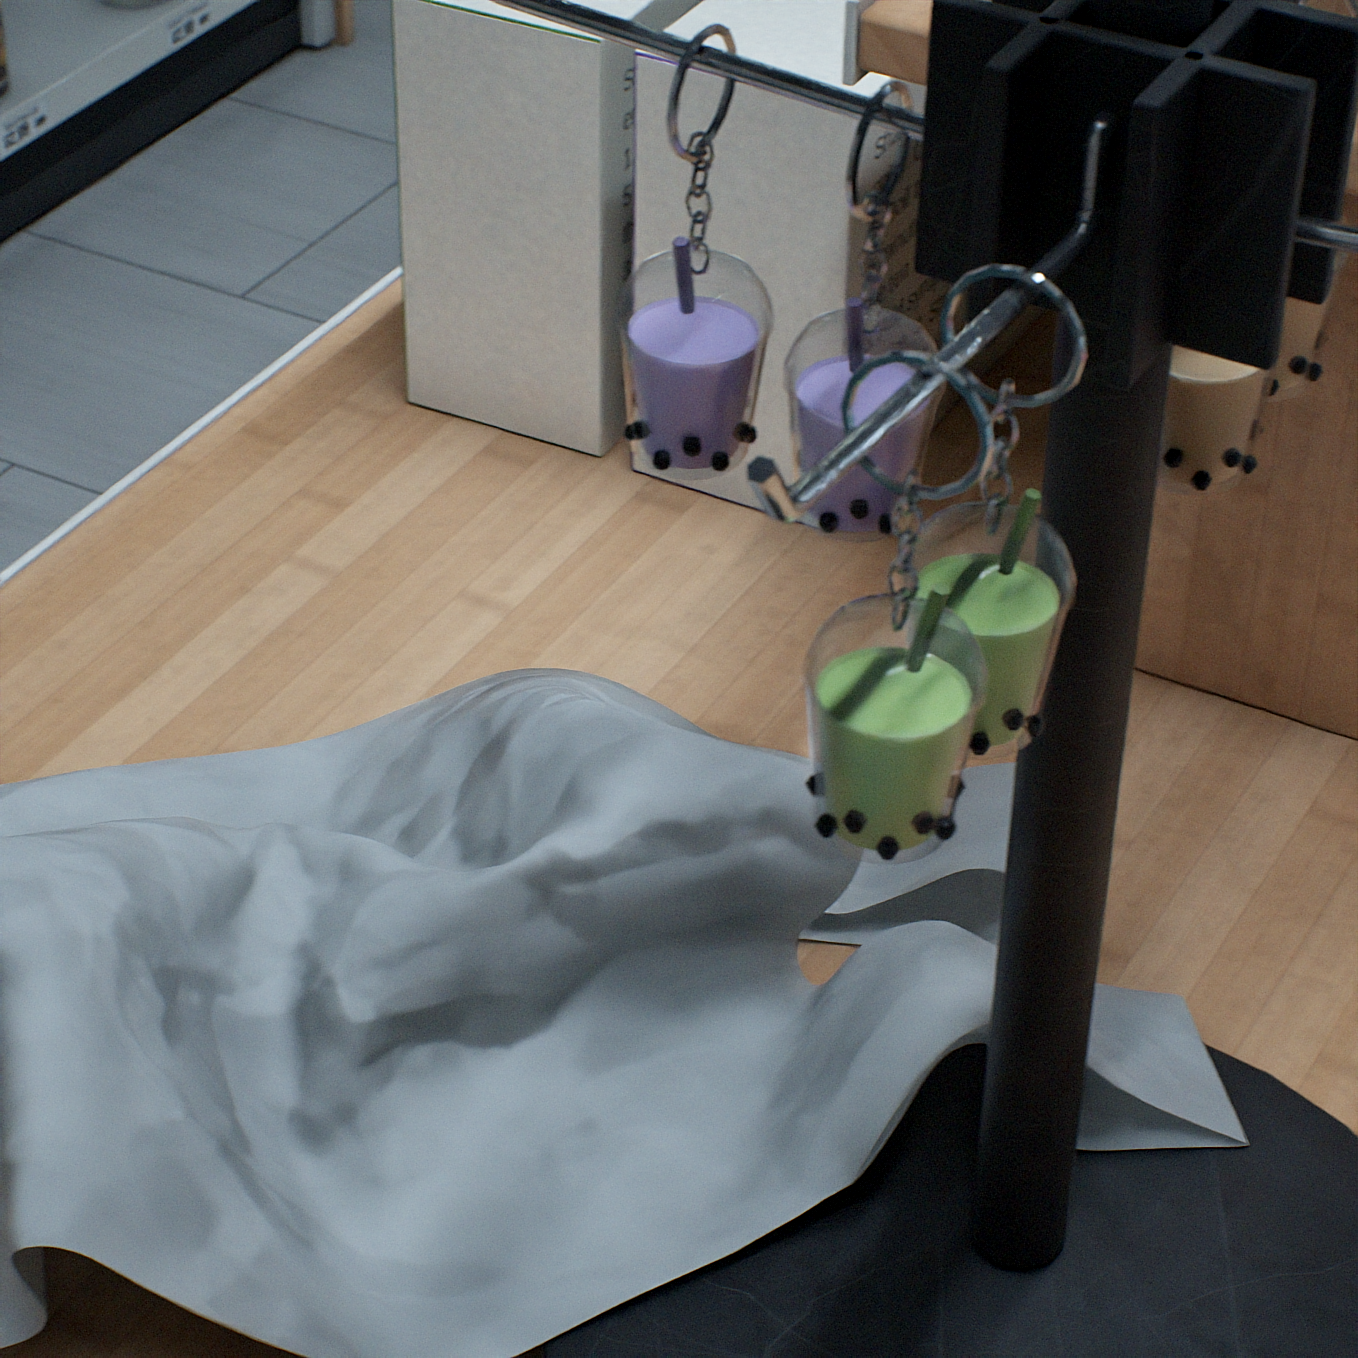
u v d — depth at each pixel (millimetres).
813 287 985
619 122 1006
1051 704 643
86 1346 754
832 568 1018
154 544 1023
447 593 1004
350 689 963
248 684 964
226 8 2944
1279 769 938
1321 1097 828
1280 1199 783
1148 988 861
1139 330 561
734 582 1011
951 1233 750
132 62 2842
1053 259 557
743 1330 745
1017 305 544
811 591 1008
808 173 964
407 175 1040
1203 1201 779
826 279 981
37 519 2475
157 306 2739
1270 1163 793
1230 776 935
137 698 957
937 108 577
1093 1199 776
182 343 2691
